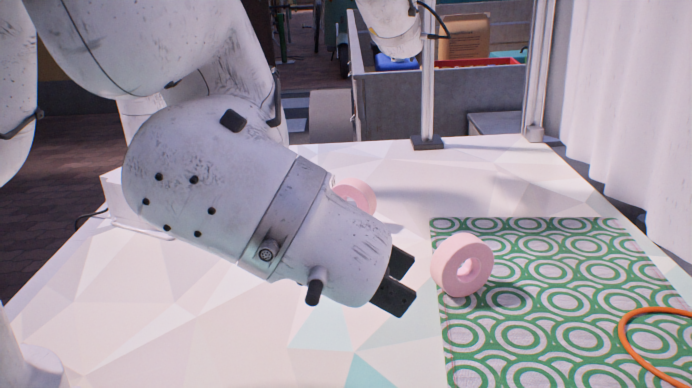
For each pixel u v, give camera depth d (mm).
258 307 583
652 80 685
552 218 727
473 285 571
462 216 754
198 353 520
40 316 590
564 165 906
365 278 286
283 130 341
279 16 6382
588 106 877
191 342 535
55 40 239
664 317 527
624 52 747
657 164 704
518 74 1555
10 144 379
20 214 2878
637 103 711
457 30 2566
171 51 252
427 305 570
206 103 300
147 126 277
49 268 690
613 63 765
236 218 275
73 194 3095
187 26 257
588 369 468
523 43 3467
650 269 603
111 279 652
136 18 235
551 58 996
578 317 533
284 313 570
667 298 554
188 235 287
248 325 555
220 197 272
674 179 620
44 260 2406
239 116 286
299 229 278
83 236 767
